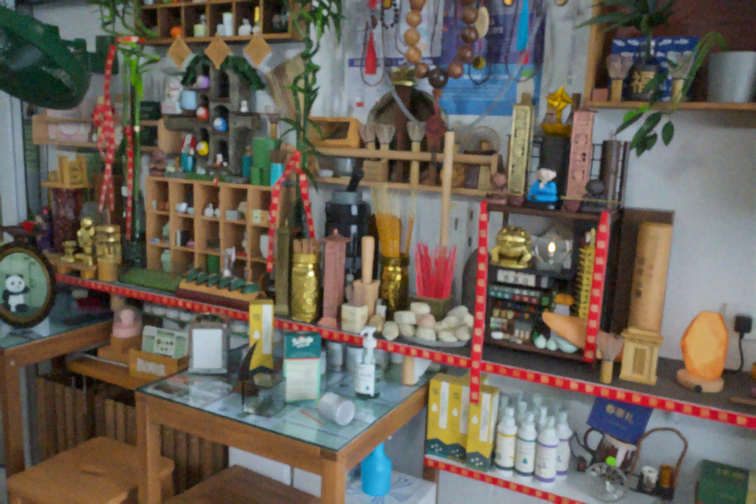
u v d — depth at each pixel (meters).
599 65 1.615
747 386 1.491
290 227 1.904
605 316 1.680
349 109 2.007
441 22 1.830
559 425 1.708
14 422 2.024
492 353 1.650
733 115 1.528
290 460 1.488
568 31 1.675
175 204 2.236
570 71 1.578
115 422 2.235
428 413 1.955
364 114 1.987
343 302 1.836
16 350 1.999
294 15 1.950
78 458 1.962
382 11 1.808
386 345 1.715
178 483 2.121
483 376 1.838
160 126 2.258
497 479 1.728
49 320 2.272
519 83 1.752
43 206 2.770
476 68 1.702
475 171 1.786
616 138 1.657
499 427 1.728
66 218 2.461
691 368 1.466
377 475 1.851
